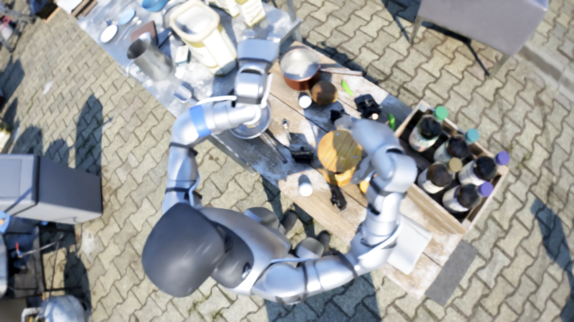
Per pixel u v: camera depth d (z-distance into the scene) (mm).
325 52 1915
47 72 2660
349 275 487
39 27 3148
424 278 729
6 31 3293
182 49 1082
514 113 1526
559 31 1600
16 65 3002
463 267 1354
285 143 928
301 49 939
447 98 1651
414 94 1703
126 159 1996
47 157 2231
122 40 1249
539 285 1216
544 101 1496
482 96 1605
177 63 1077
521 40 1186
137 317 1628
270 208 1674
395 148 447
